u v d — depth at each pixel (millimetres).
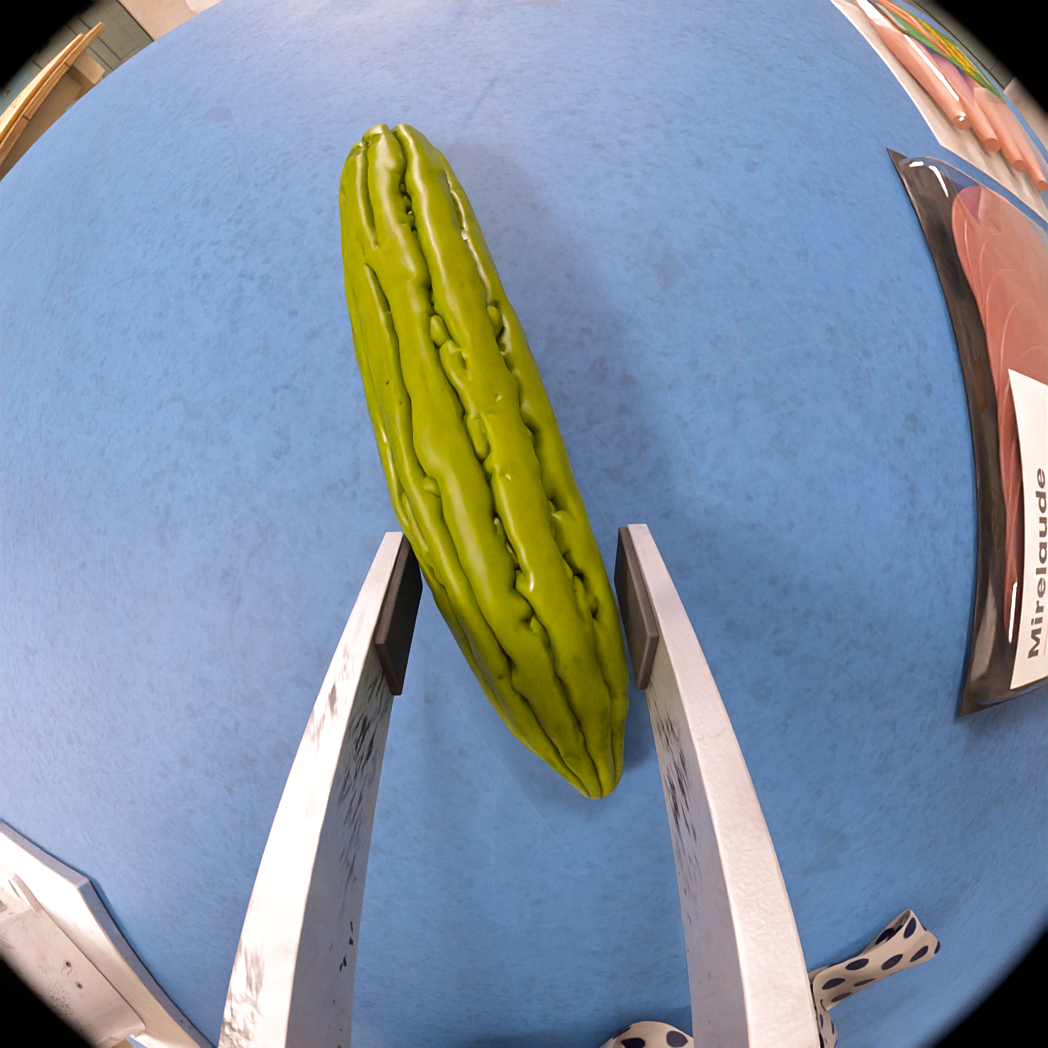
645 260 123
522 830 119
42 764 137
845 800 111
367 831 67
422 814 122
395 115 132
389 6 138
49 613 137
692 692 68
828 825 111
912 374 114
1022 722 103
